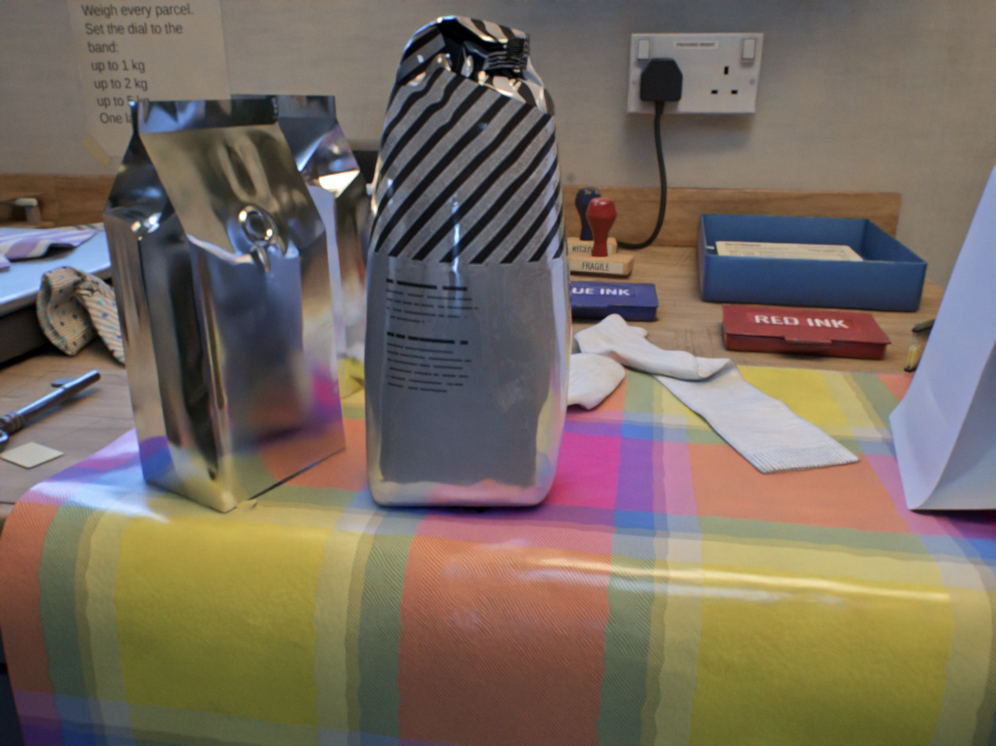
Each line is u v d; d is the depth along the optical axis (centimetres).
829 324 63.2
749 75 92.1
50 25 106.3
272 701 37.0
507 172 33.1
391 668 35.4
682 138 98.4
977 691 31.7
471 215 33.2
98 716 39.1
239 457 38.3
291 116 48.4
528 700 34.8
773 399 51.0
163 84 106.4
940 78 91.7
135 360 38.4
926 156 94.7
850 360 60.1
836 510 38.7
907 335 66.0
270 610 35.8
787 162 97.4
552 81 98.6
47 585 37.5
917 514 38.3
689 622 33.1
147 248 35.1
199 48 104.0
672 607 33.3
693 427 48.0
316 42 101.5
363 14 99.5
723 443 46.0
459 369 35.3
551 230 34.6
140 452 40.8
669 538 35.6
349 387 52.3
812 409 50.6
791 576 33.3
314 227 40.1
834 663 32.3
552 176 34.2
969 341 38.3
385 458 37.7
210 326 35.6
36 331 59.7
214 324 35.7
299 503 38.9
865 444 45.7
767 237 96.2
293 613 35.7
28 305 58.3
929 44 90.7
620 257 85.0
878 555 34.4
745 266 73.7
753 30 93.1
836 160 96.4
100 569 37.1
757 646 32.8
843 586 32.9
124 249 36.3
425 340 35.1
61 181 111.6
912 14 90.0
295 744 37.6
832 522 37.3
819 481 41.7
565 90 98.7
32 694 39.3
